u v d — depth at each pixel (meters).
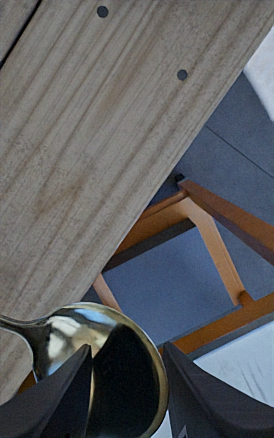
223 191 1.236
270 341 0.349
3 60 0.298
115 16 0.294
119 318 0.137
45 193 0.319
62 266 0.335
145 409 0.125
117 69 0.303
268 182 1.243
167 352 0.124
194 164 1.208
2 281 0.333
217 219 0.755
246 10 0.302
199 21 0.300
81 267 0.337
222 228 1.264
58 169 0.316
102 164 0.318
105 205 0.326
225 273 1.063
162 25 0.298
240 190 1.241
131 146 0.317
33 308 0.341
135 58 0.302
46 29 0.292
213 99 0.315
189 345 0.374
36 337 0.147
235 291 1.079
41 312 0.343
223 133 1.195
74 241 0.331
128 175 0.322
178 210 1.011
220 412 0.071
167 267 0.936
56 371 0.102
